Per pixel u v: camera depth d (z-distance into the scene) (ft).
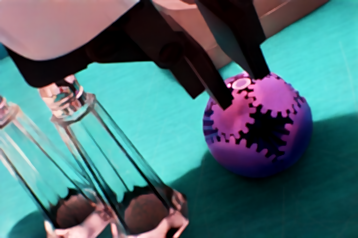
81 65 0.416
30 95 1.476
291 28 1.106
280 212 0.645
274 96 0.615
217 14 0.467
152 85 1.162
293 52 1.005
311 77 0.895
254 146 0.611
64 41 0.334
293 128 0.612
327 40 0.988
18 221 0.899
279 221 0.632
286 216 0.634
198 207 0.722
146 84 1.182
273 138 0.640
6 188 1.030
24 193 0.979
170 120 0.980
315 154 0.712
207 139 0.704
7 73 1.797
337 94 0.816
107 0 0.327
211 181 0.761
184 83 0.504
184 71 0.490
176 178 0.806
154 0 1.076
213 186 0.748
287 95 0.624
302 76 0.911
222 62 1.072
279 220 0.634
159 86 1.140
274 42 1.082
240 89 0.639
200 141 0.870
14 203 0.962
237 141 0.629
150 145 0.931
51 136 1.158
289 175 0.698
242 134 0.629
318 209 0.622
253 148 0.613
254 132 0.656
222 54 1.058
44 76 0.402
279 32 1.115
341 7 1.089
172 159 0.858
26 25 0.307
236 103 0.621
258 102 0.611
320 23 1.066
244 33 0.461
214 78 0.487
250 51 0.488
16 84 1.633
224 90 0.512
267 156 0.623
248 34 0.466
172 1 1.063
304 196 0.651
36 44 0.323
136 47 0.428
